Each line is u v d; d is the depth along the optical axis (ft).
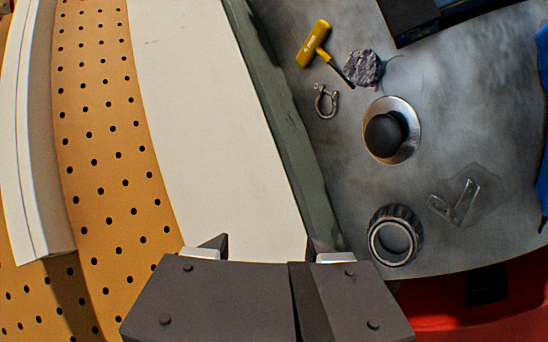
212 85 0.995
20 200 0.202
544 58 0.239
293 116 1.209
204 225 0.804
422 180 0.838
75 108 0.532
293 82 1.240
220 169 0.912
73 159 0.505
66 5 0.529
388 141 0.761
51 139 0.426
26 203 0.209
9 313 0.240
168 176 0.764
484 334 0.526
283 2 1.137
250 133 1.067
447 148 0.727
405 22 0.575
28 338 0.258
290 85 1.260
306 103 1.212
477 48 0.528
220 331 0.250
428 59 0.702
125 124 0.637
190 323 0.255
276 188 1.080
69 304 0.392
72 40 0.545
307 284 0.325
